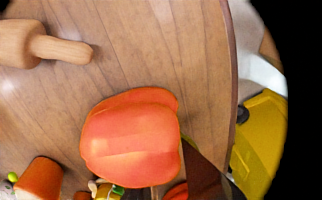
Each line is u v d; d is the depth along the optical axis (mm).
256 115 797
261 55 743
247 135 739
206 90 131
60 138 169
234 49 107
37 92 135
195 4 91
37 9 91
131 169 82
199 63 117
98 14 98
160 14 98
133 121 80
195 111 144
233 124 153
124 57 117
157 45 111
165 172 84
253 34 674
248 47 731
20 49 74
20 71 122
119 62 119
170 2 92
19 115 152
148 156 81
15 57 76
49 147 179
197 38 106
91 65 121
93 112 105
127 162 82
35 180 146
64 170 207
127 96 105
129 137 78
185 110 144
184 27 102
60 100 140
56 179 174
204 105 140
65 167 202
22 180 138
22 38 72
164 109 88
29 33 76
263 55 712
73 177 217
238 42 726
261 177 582
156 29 104
